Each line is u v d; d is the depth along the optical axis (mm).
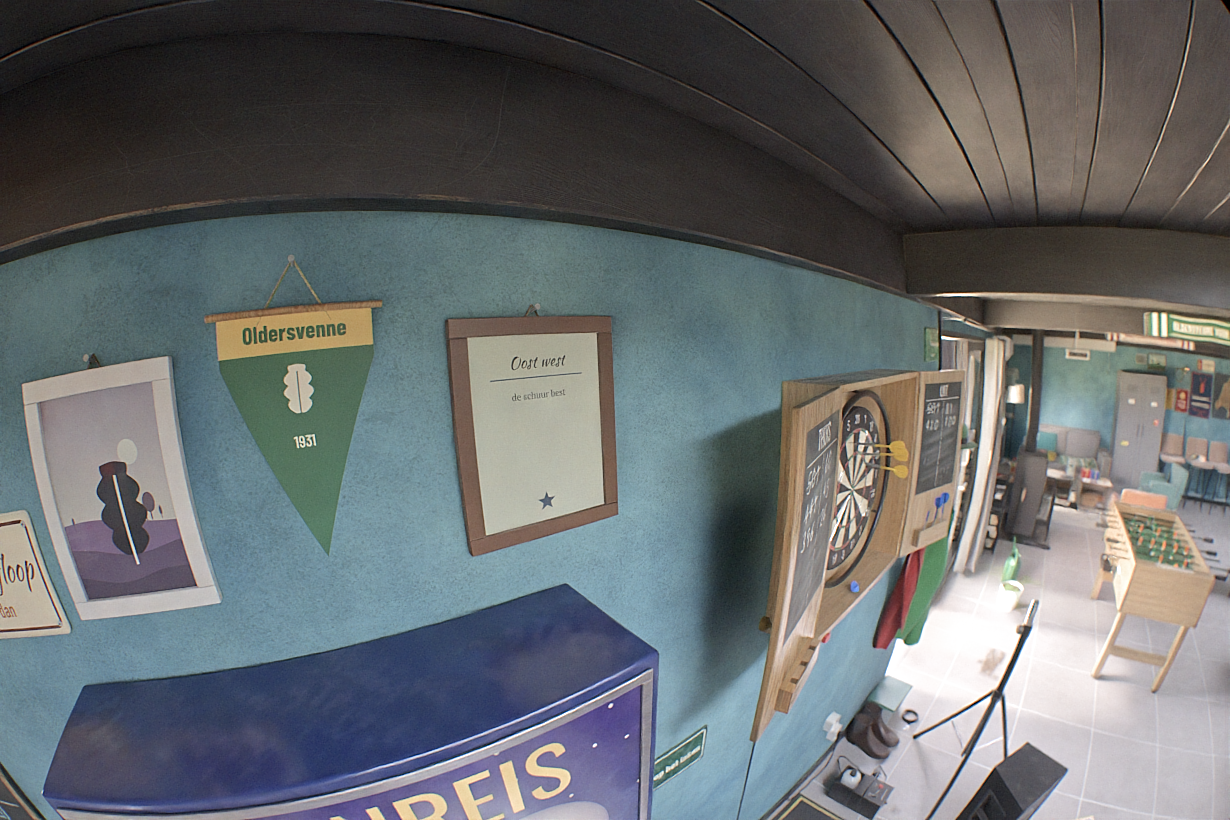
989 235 934
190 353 321
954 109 420
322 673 371
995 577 2842
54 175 156
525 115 443
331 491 419
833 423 700
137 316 279
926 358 1561
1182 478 1991
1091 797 586
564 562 606
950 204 824
